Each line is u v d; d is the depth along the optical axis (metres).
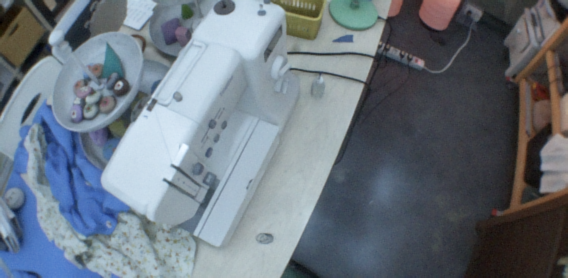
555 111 0.916
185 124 0.407
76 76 0.613
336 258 1.258
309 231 1.317
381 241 1.267
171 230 0.619
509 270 0.762
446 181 1.341
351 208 1.341
